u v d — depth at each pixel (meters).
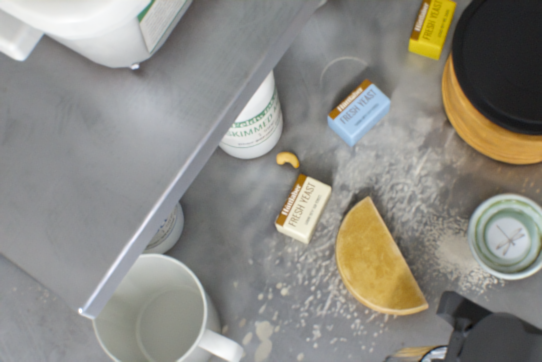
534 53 0.890
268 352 0.951
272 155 1.011
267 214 0.993
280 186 1.000
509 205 0.957
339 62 1.035
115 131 0.433
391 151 1.000
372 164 0.998
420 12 1.004
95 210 0.423
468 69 0.892
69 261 0.417
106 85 0.440
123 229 0.419
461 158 0.990
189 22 0.446
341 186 0.994
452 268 0.957
